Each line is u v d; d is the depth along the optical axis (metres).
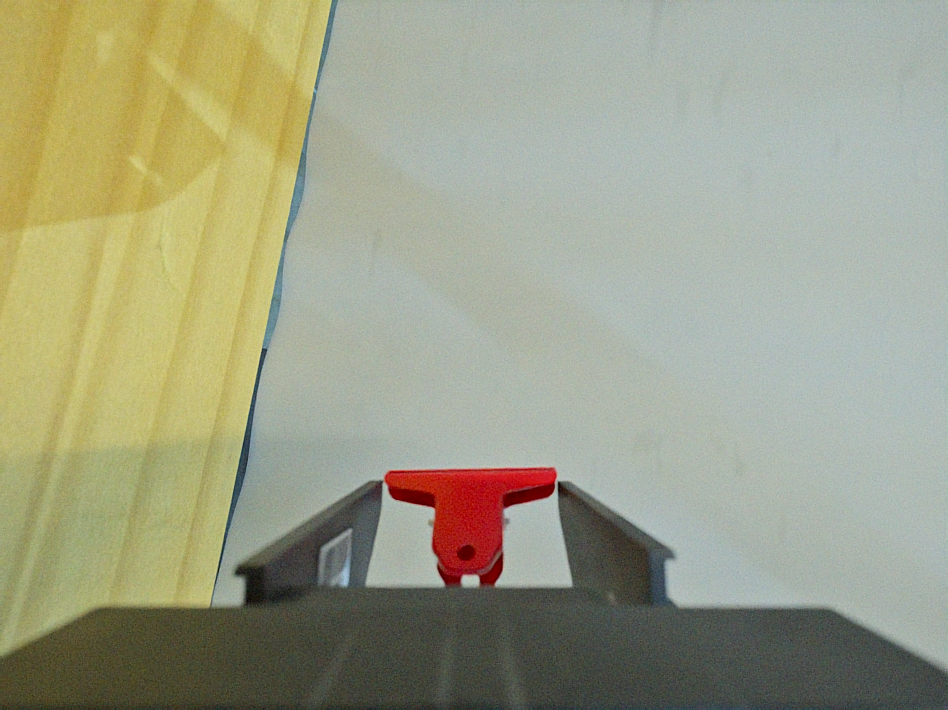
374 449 0.281
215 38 0.255
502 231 0.278
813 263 0.221
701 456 0.223
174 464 0.260
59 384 0.200
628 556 0.075
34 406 0.192
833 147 0.226
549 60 0.284
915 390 0.202
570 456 0.242
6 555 0.188
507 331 0.269
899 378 0.204
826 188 0.226
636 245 0.250
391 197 0.313
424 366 0.282
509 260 0.271
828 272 0.218
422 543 0.264
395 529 0.271
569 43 0.282
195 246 0.257
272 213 0.312
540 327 0.262
